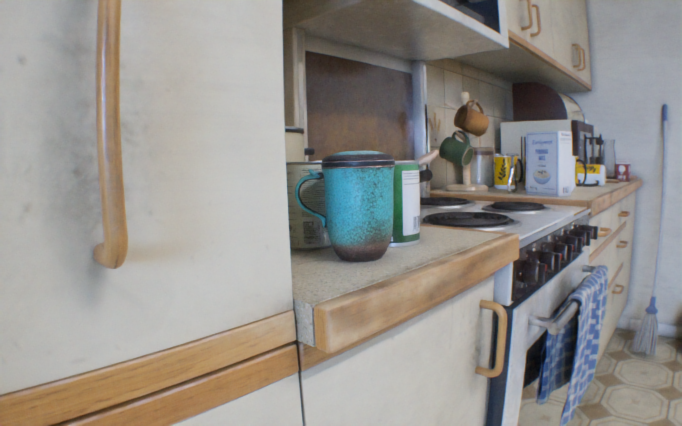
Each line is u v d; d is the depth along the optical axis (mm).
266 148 318
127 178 242
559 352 841
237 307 308
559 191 1131
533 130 1753
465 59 1597
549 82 2023
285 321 341
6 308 191
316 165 530
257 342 321
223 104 287
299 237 541
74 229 220
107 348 237
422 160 799
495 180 1476
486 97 1829
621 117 2110
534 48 1436
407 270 429
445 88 1564
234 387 307
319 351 371
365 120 1154
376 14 843
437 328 523
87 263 227
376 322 366
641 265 2121
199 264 283
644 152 2045
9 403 189
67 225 217
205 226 285
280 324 337
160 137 256
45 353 208
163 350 266
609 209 1418
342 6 797
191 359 279
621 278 1873
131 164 243
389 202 464
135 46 236
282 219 334
